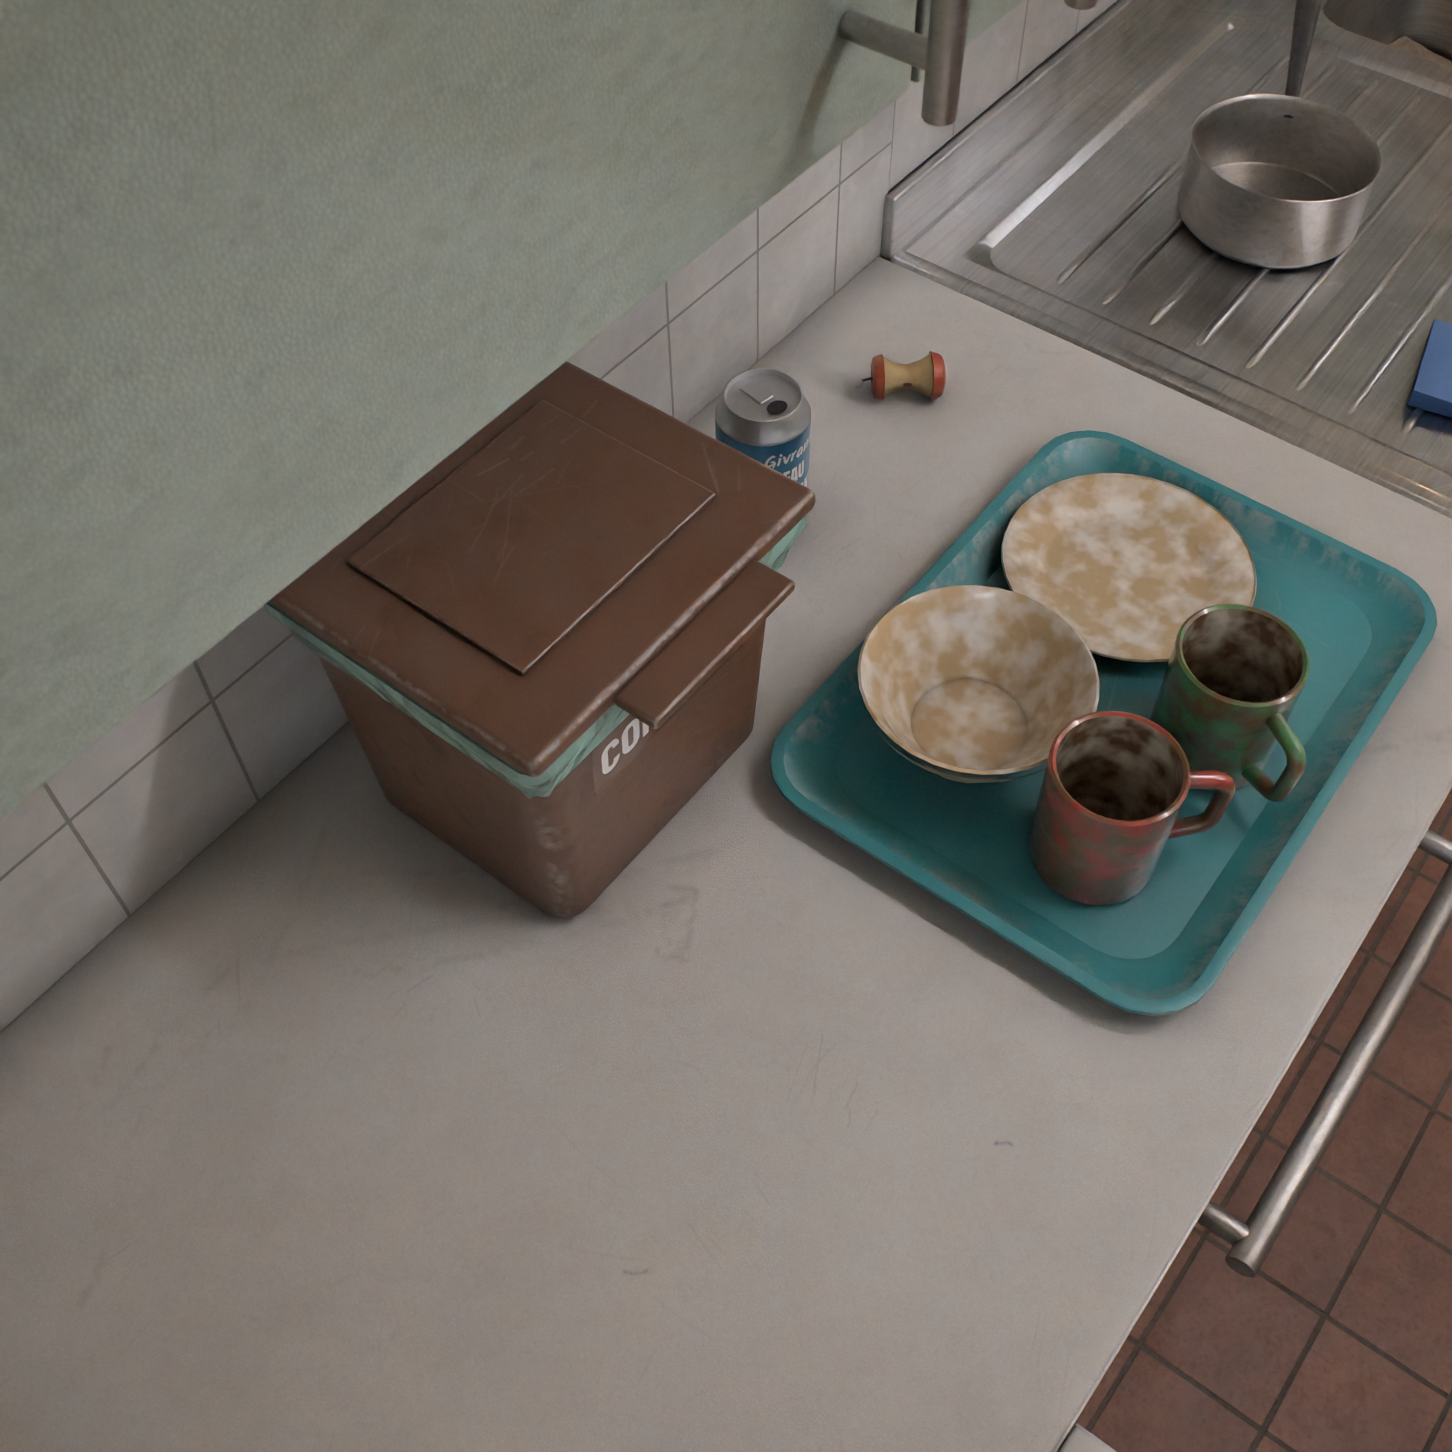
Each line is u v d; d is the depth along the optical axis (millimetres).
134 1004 914
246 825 990
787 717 1035
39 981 909
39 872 864
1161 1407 1632
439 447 436
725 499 856
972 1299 806
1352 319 1283
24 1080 886
